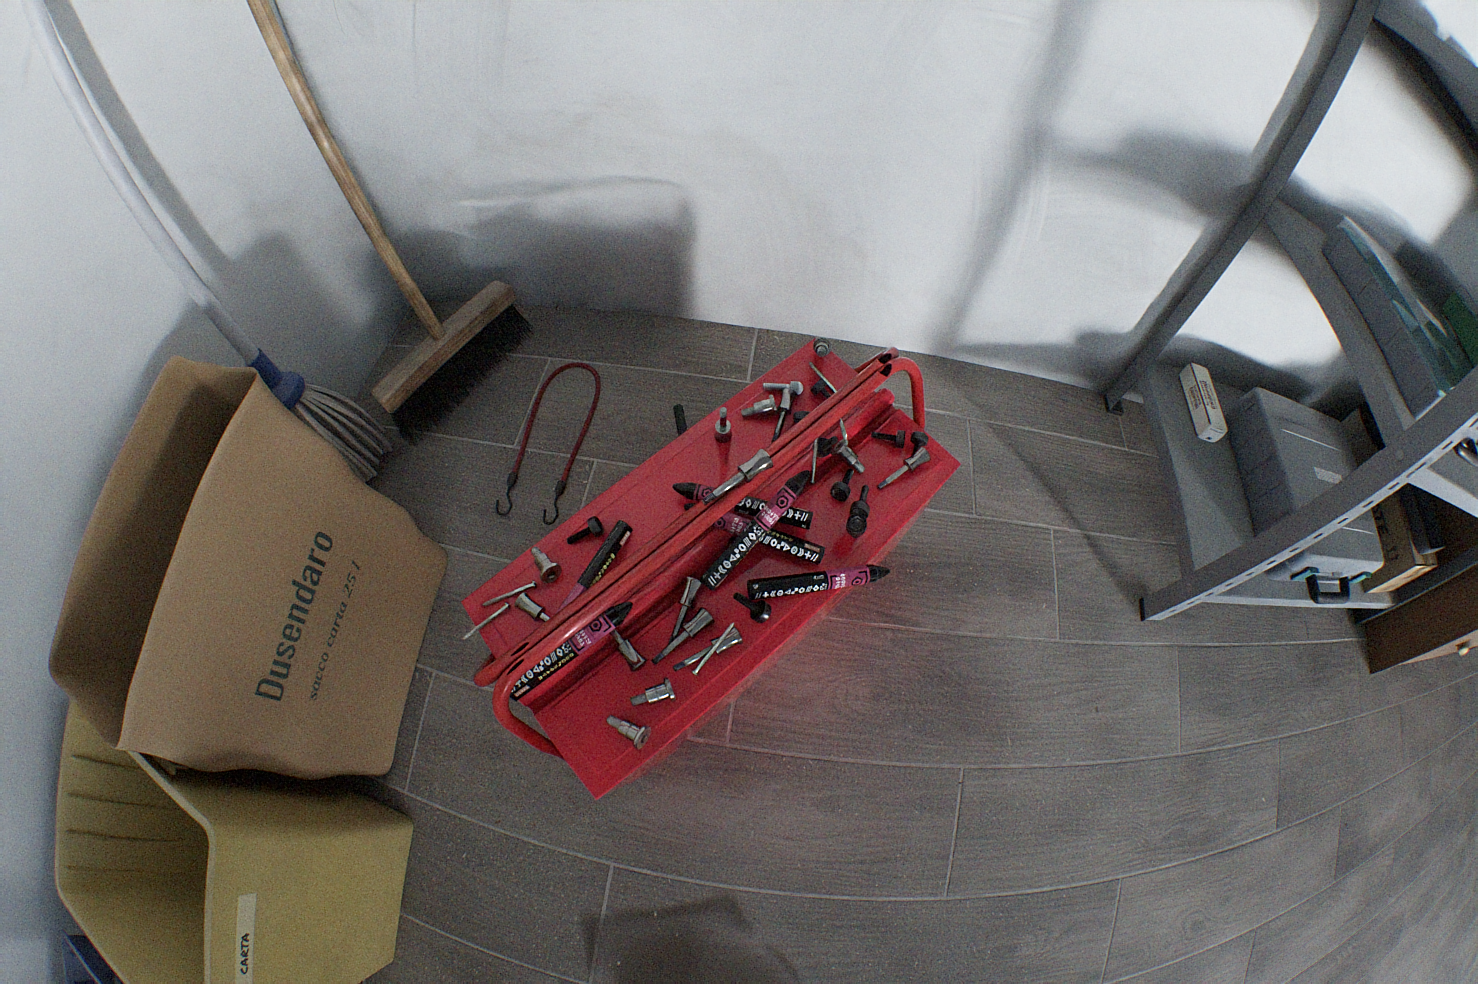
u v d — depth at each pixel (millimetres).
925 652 632
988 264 676
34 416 230
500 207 731
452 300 939
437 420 777
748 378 837
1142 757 535
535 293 898
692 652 400
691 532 367
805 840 526
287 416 373
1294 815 422
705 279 813
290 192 564
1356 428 553
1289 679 546
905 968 434
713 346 868
